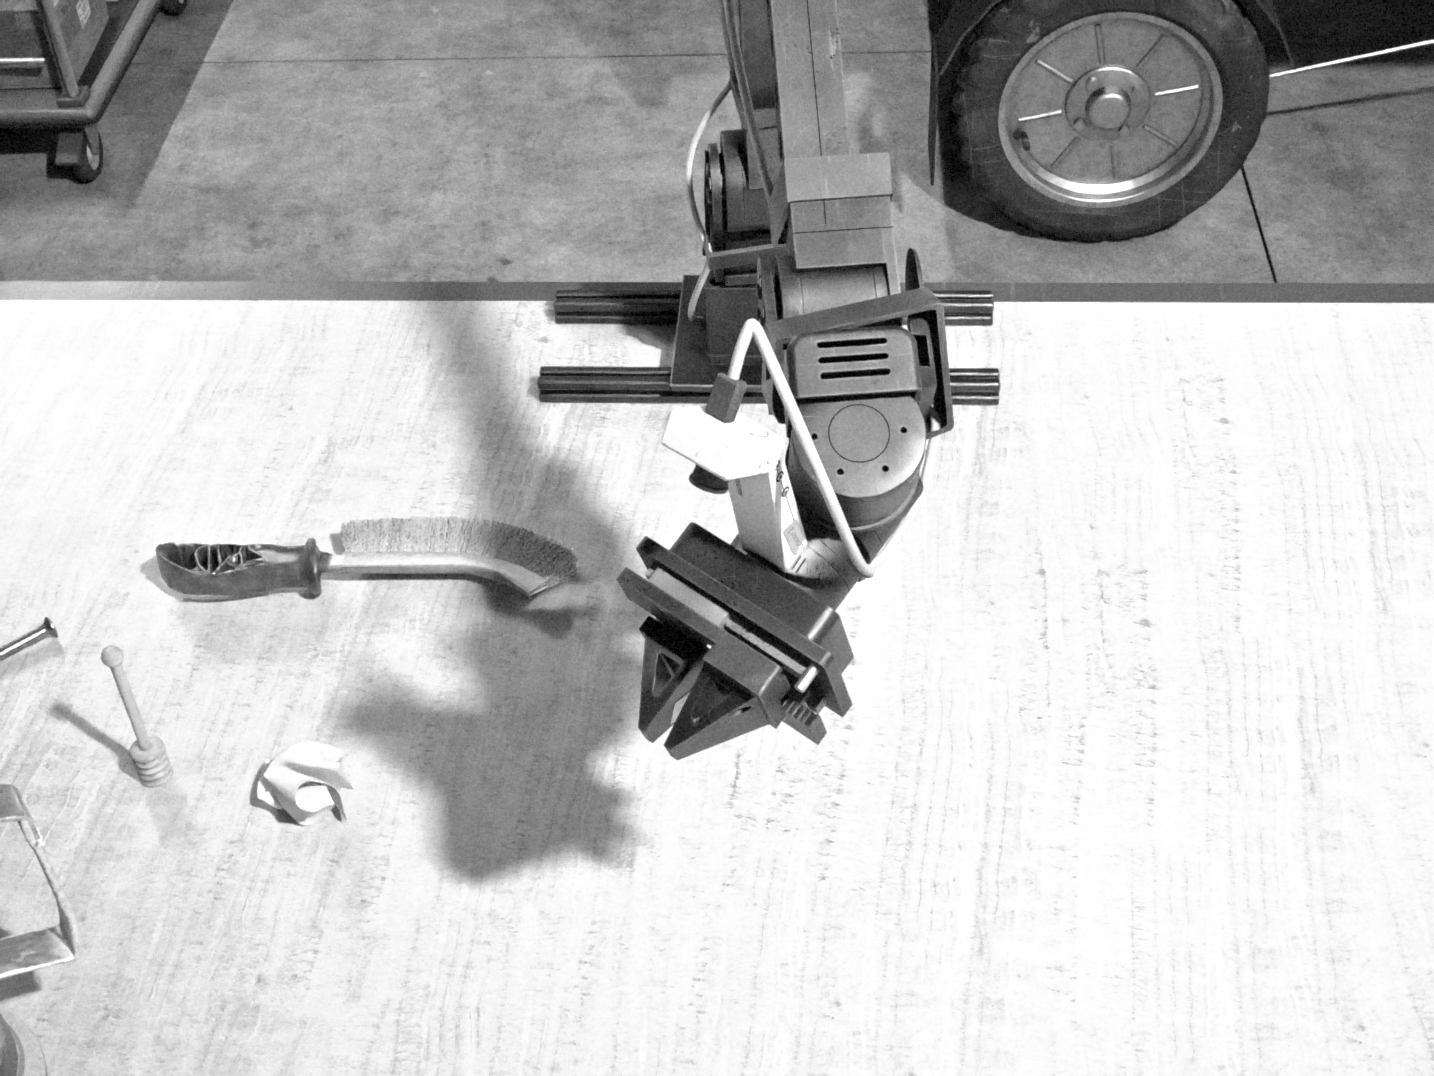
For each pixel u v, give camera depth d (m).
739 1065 1.010
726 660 0.840
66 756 1.188
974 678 1.207
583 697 1.208
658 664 0.877
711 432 0.769
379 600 1.280
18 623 1.277
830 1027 1.025
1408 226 2.992
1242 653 1.213
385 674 1.229
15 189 3.233
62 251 3.089
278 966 1.067
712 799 1.143
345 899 1.100
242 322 1.518
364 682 1.225
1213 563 1.274
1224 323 1.467
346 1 3.687
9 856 1.132
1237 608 1.243
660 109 3.342
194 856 1.127
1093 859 1.100
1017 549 1.292
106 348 1.500
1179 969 1.043
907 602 1.259
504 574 1.269
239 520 1.344
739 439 0.770
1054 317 1.481
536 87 3.415
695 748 0.866
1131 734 1.168
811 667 0.837
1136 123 2.863
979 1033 1.018
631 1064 1.013
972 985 1.041
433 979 1.057
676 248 3.026
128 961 1.074
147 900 1.104
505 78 3.443
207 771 1.175
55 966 1.073
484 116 3.348
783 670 0.890
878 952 1.059
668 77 3.423
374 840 1.130
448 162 3.241
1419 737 1.157
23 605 1.290
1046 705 1.188
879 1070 1.005
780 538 0.840
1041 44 2.760
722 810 1.137
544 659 1.234
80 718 1.211
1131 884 1.086
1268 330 1.458
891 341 0.826
